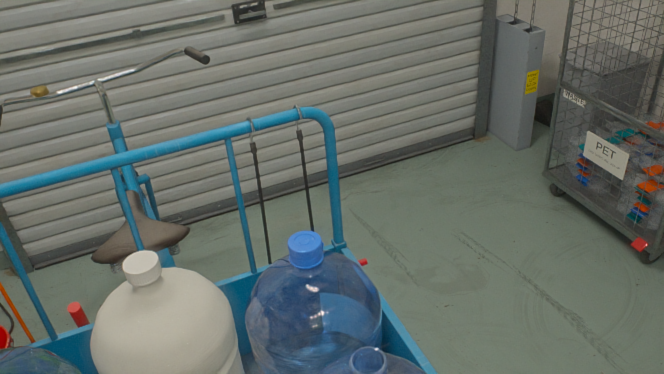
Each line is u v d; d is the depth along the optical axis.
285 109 2.804
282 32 2.607
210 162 2.801
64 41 2.284
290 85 2.752
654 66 2.840
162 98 2.545
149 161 2.664
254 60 2.623
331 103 2.895
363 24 2.740
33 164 2.469
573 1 2.343
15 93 2.306
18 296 2.551
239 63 2.603
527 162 3.116
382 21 2.771
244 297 1.387
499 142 3.302
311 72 2.759
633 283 2.349
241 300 1.388
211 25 2.465
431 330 2.227
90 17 2.275
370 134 3.082
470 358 2.108
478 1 2.925
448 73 3.083
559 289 2.351
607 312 2.236
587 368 2.038
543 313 2.255
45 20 2.212
